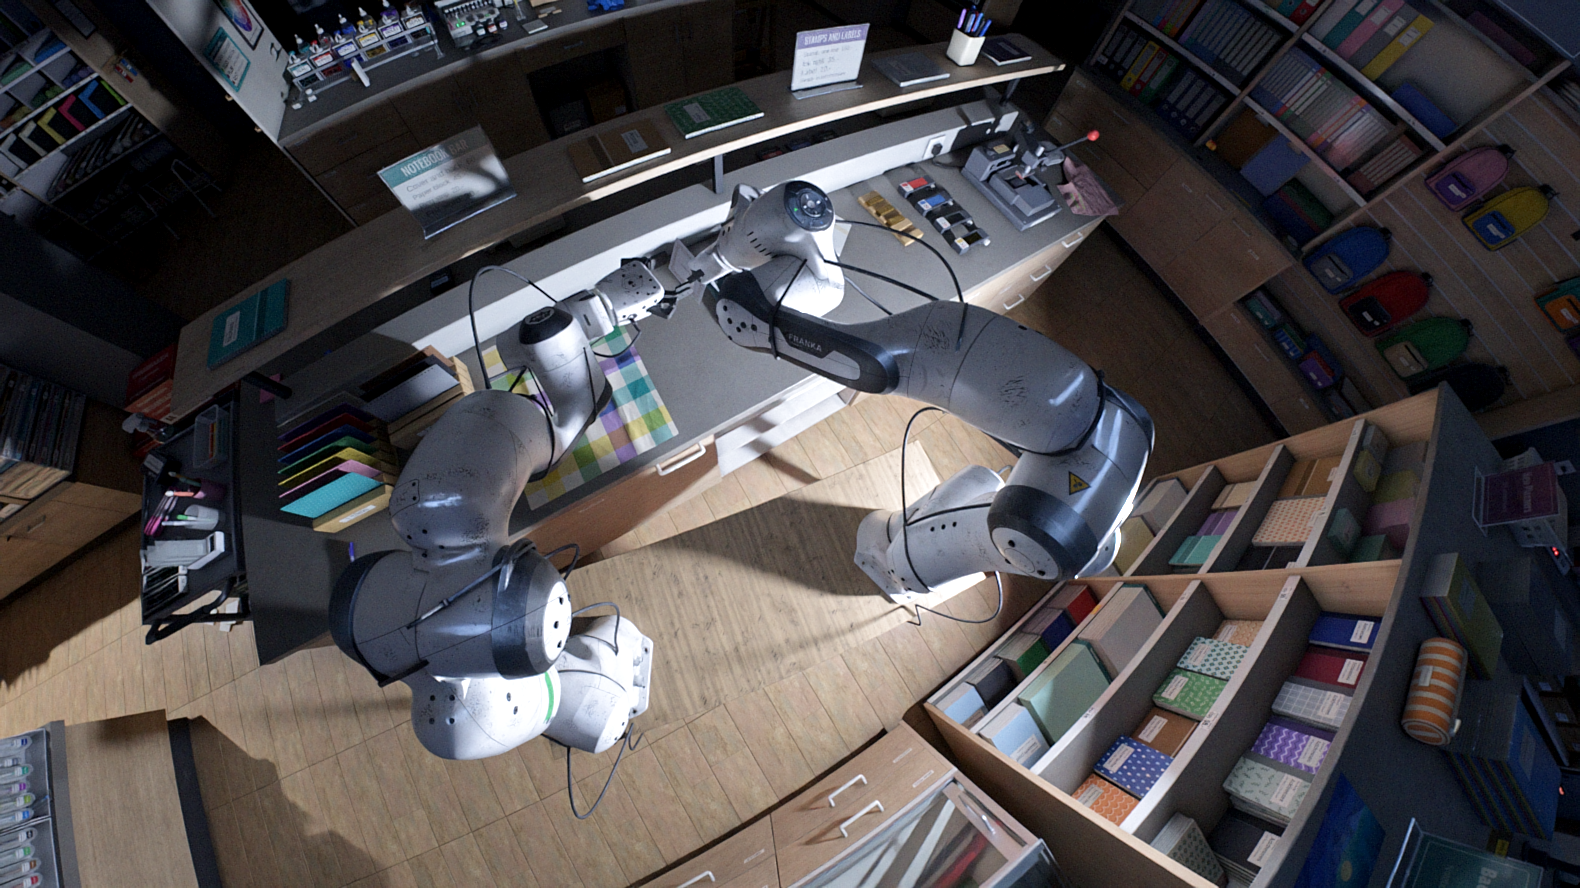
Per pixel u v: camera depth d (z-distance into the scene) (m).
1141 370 2.212
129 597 1.326
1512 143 0.843
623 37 2.083
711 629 0.869
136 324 1.337
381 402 0.843
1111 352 2.250
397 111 1.742
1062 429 0.310
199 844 0.934
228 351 0.629
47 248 0.971
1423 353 1.356
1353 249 1.527
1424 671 0.392
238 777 1.116
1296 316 1.984
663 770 1.360
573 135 0.917
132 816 0.782
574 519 1.096
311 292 0.709
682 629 0.865
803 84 1.013
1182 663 0.888
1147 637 1.119
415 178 0.692
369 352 0.922
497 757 1.322
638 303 0.717
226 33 1.214
